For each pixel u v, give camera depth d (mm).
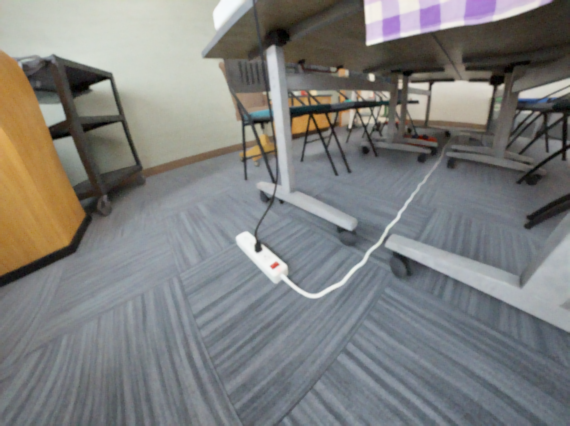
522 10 105
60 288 525
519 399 197
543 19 365
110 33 1276
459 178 949
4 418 237
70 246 710
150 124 1786
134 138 1723
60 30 1024
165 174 1894
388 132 1377
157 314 445
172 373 315
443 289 402
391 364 291
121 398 261
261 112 902
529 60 603
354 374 291
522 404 194
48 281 556
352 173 1215
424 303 384
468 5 123
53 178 745
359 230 671
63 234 701
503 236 499
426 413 210
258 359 338
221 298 481
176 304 472
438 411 208
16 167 513
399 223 672
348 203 862
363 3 347
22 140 545
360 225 698
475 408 199
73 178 1435
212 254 652
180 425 234
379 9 194
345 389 271
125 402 256
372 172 1189
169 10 1525
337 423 228
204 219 894
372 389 262
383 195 888
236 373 316
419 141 1449
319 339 360
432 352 289
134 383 290
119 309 458
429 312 362
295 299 456
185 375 313
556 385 203
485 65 886
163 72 1713
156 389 285
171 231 826
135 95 1614
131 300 487
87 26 1131
